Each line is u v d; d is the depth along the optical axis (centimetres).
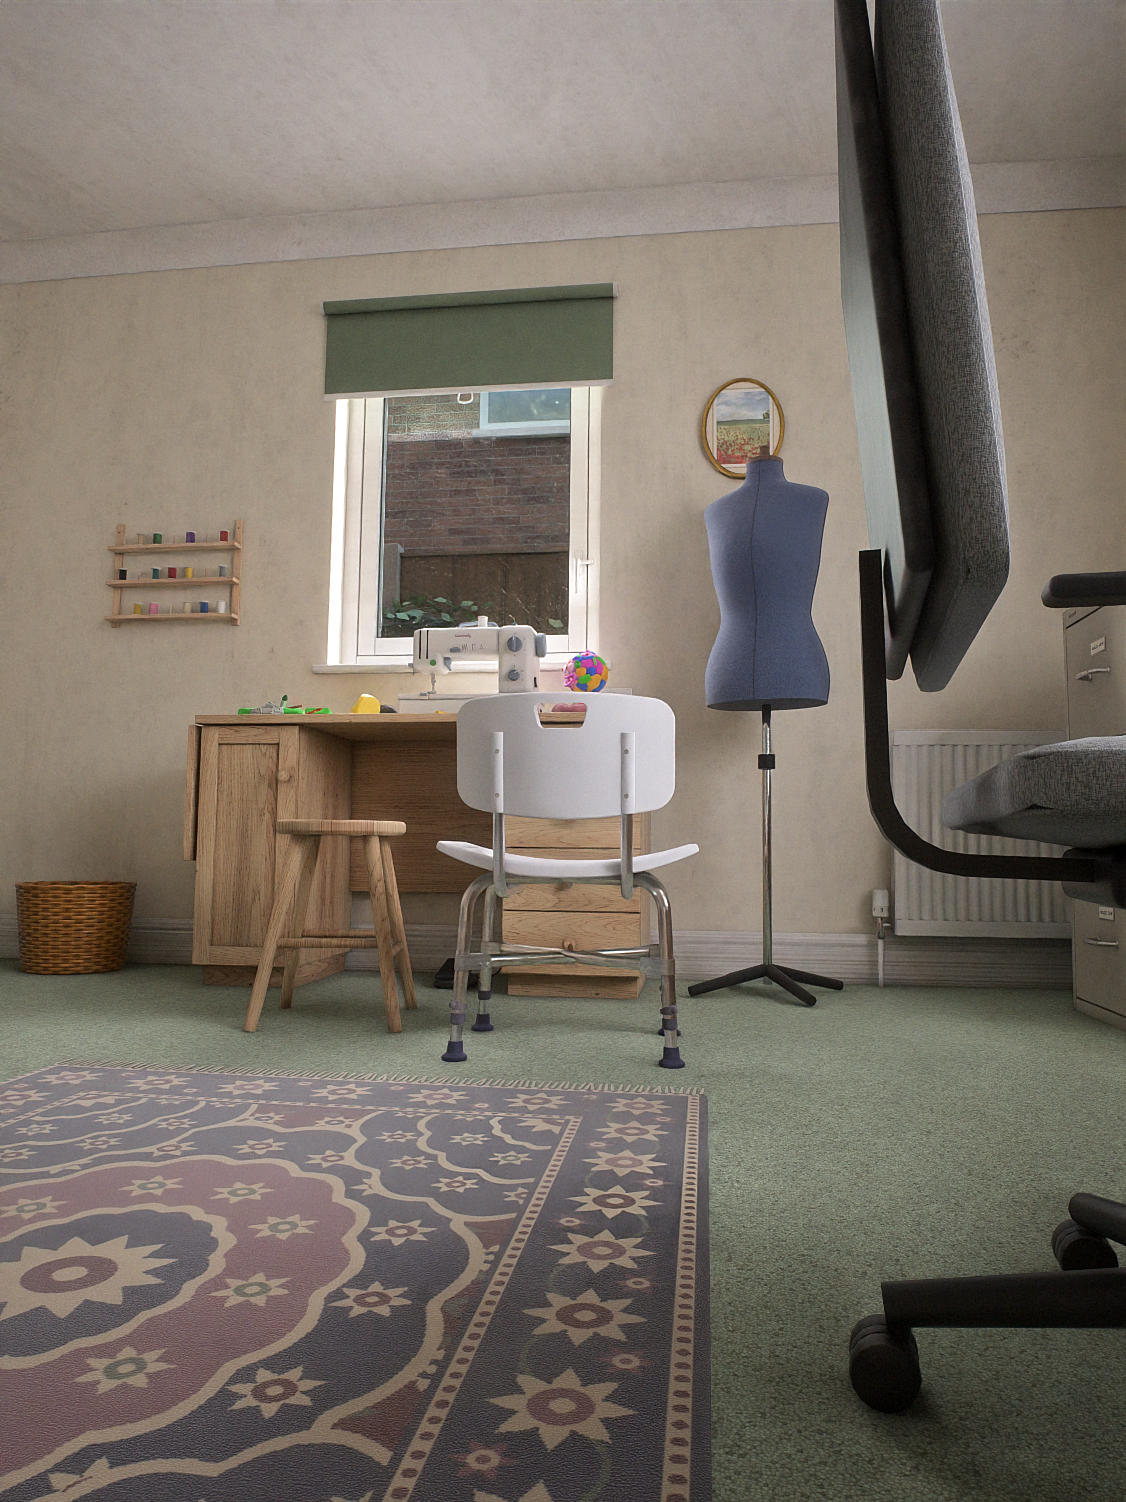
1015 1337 81.0
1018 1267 94.9
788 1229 104.4
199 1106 147.9
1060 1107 154.7
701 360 320.6
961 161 58.3
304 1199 109.9
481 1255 95.5
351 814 316.9
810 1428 68.1
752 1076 174.9
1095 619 237.8
